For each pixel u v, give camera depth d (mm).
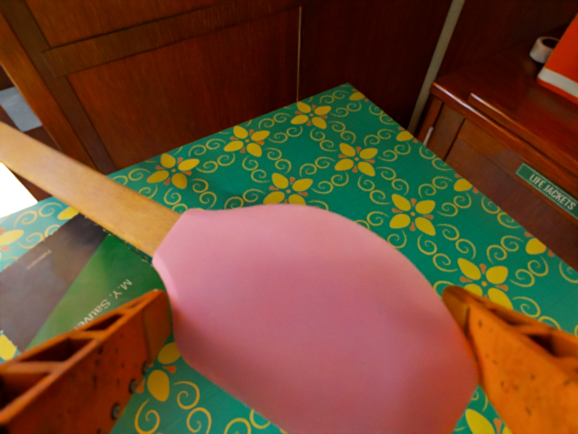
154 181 525
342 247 111
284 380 96
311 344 98
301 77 870
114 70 623
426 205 506
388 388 90
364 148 571
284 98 892
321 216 120
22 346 370
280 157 557
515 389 77
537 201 579
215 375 104
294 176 534
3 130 183
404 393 89
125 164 771
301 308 103
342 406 91
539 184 556
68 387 69
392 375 91
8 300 399
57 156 163
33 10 505
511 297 427
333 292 103
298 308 103
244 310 107
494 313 95
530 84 615
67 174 156
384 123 608
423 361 92
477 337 94
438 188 525
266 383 98
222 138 580
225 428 344
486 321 89
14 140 177
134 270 423
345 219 119
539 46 644
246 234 118
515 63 653
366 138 585
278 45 773
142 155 779
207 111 792
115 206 141
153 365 377
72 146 671
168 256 121
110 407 83
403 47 1005
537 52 651
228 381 102
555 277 443
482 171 644
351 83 991
